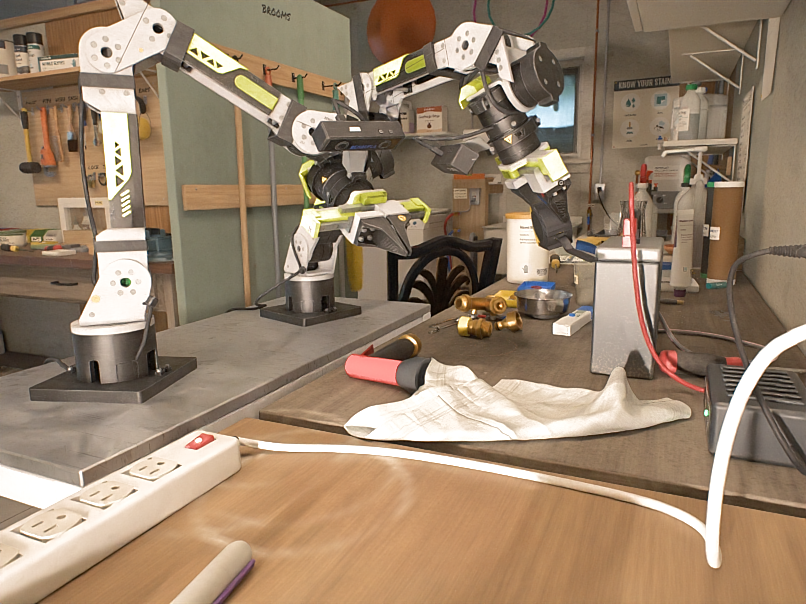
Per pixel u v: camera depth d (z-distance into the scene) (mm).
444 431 565
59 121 2907
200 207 2012
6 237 2702
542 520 434
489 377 762
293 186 2492
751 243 1558
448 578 371
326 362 875
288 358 852
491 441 570
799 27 1093
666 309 1162
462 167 716
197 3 1969
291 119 754
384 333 1047
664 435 578
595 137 4229
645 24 1326
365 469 517
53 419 635
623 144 4160
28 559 348
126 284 716
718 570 375
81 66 656
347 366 756
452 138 763
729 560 385
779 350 296
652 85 4021
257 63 2232
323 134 707
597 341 759
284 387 786
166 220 2749
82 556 378
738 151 2073
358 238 732
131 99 681
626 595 354
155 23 676
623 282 733
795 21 1139
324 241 1070
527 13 4270
